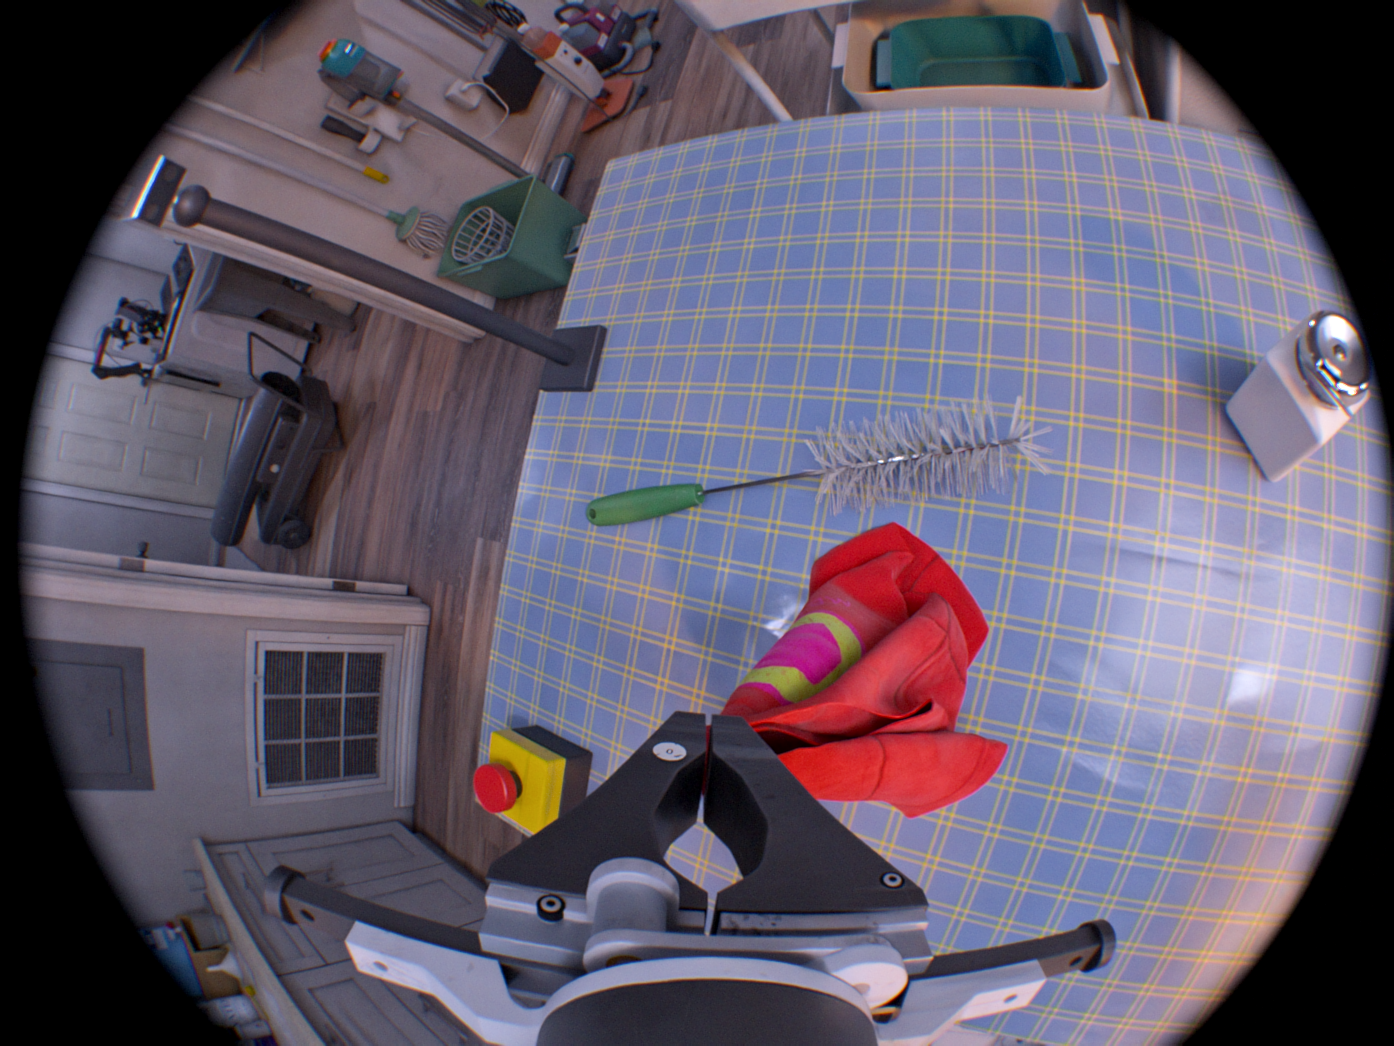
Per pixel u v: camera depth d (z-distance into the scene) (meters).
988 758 0.261
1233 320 0.259
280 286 2.155
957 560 0.352
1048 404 0.329
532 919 0.093
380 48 1.231
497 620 0.553
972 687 0.339
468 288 1.831
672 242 0.494
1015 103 0.548
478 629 1.766
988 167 0.353
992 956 0.093
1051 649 0.316
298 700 1.523
